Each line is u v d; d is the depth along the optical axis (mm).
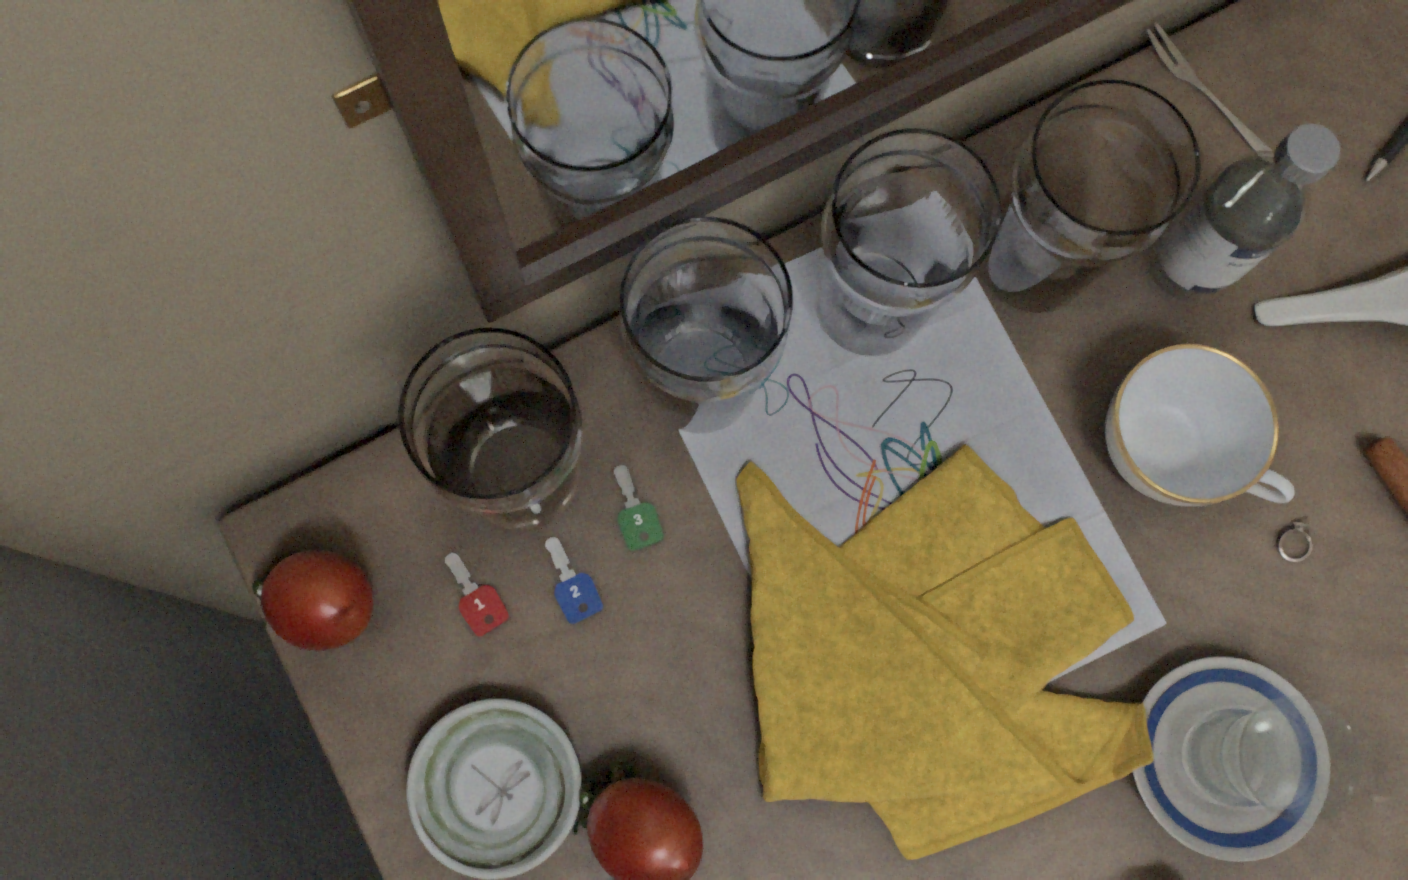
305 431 733
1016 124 824
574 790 705
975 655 729
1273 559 762
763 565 739
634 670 743
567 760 711
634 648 745
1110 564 760
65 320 496
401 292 628
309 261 552
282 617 685
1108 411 735
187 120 422
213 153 446
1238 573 760
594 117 546
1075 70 842
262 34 402
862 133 696
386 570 754
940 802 723
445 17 428
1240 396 742
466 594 749
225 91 419
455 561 753
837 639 731
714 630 748
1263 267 804
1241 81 833
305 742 1029
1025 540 754
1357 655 750
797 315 793
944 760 708
